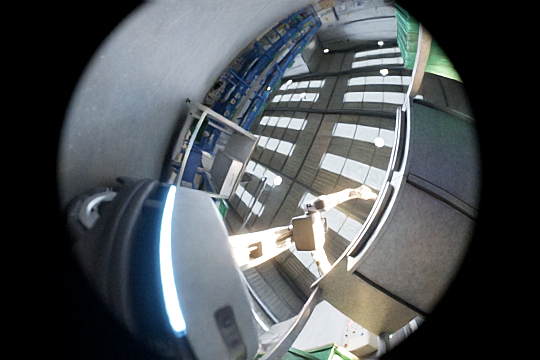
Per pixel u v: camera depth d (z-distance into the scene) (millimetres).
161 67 102
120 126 76
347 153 4853
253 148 1085
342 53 5929
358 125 4571
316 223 706
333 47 5870
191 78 349
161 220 86
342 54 5932
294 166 7340
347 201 4252
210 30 134
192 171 910
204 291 58
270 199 7965
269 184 8323
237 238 436
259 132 10423
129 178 100
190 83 389
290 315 2303
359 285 229
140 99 102
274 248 566
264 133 9935
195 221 123
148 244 81
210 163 7594
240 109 2581
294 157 7484
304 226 702
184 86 334
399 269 113
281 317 2173
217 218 159
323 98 6848
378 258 184
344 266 319
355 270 227
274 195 7812
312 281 3774
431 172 114
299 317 176
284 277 4518
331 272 344
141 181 107
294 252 5319
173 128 574
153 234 98
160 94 175
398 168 243
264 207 8092
